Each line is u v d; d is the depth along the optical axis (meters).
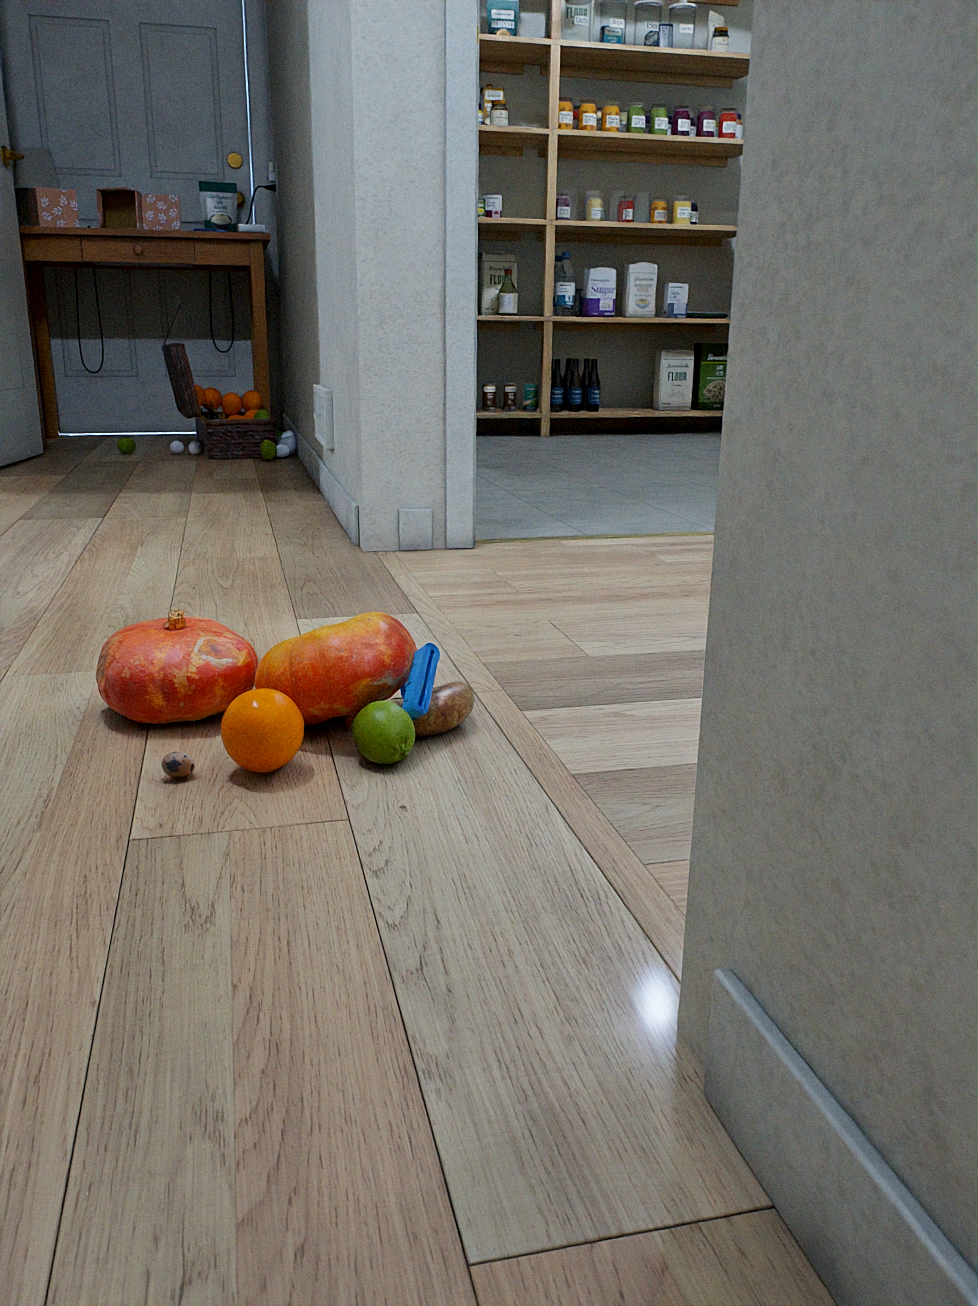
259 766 1.010
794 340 0.481
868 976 0.453
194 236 3.852
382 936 0.763
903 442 0.408
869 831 0.445
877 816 0.439
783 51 0.475
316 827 0.932
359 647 1.079
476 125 1.936
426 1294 0.479
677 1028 0.664
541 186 4.598
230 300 4.459
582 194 4.648
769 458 0.509
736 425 0.540
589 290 4.502
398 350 2.020
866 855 0.449
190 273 4.389
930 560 0.396
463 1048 0.644
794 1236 0.508
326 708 1.089
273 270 4.433
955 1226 0.405
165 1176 0.544
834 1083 0.485
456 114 1.913
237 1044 0.646
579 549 2.157
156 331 4.421
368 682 1.081
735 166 4.766
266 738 0.992
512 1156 0.559
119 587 1.803
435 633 1.540
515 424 4.841
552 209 4.308
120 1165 0.551
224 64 4.198
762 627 0.526
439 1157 0.560
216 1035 0.654
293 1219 0.519
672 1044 0.649
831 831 0.474
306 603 1.705
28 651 1.437
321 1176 0.545
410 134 1.915
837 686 0.463
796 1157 0.501
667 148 4.526
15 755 1.083
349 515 2.231
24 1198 0.530
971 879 0.384
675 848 0.898
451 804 0.979
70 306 4.322
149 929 0.770
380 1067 0.627
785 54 0.474
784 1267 0.494
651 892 0.827
